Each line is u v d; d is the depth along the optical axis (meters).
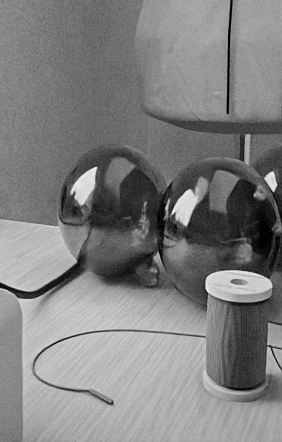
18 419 0.214
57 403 0.274
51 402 0.274
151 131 1.495
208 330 0.287
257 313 0.277
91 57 1.182
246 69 0.860
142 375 0.300
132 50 1.375
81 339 0.337
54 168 1.070
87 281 0.424
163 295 0.403
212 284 0.284
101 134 1.245
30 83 0.980
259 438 0.252
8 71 0.920
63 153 1.097
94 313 0.371
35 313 0.369
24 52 0.958
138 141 1.443
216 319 0.281
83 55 1.149
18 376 0.212
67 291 0.405
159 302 0.391
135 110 1.413
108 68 1.259
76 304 0.384
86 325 0.354
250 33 0.853
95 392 0.280
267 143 1.398
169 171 1.489
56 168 1.076
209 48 0.852
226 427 0.259
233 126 0.890
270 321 0.364
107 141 1.275
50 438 0.249
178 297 0.400
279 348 0.331
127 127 1.374
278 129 0.922
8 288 0.347
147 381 0.295
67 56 1.091
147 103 0.928
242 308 0.275
